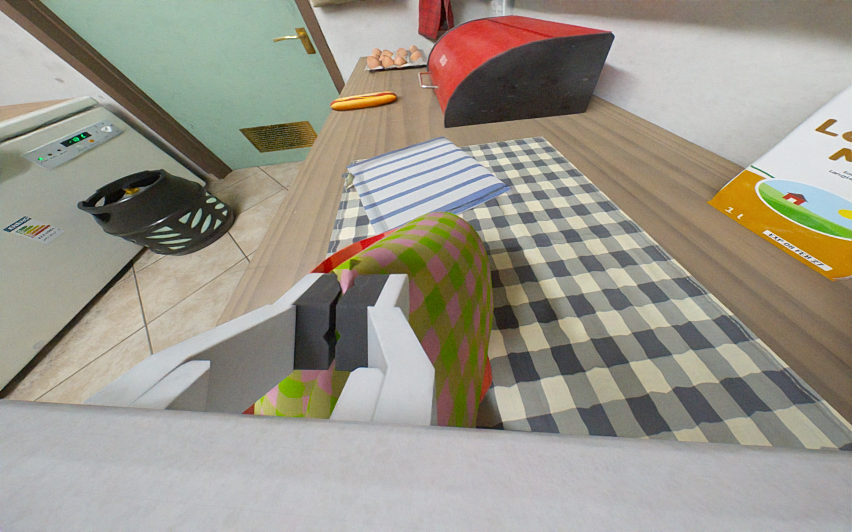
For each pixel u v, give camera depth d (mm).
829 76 231
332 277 71
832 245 180
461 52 479
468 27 603
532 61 365
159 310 892
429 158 354
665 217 245
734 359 152
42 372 760
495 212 267
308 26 1018
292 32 1105
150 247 995
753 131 292
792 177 191
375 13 1022
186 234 1028
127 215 888
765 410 134
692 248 216
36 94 1073
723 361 152
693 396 141
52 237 856
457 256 128
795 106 255
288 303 60
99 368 756
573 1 537
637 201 265
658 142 354
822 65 233
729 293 184
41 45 951
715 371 148
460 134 420
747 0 273
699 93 338
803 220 190
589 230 238
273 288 216
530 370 155
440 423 78
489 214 265
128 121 1217
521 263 216
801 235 194
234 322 53
